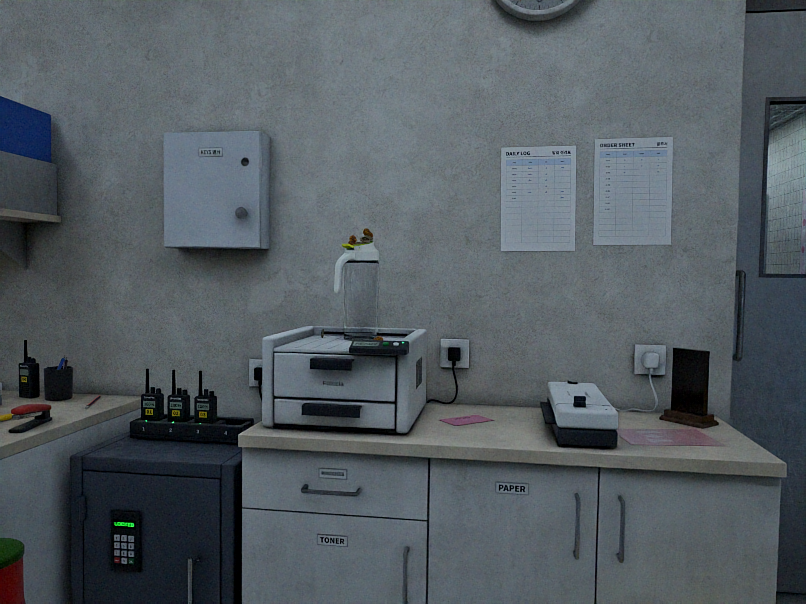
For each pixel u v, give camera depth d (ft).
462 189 6.197
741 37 5.778
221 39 6.477
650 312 5.996
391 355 4.986
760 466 4.450
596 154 5.997
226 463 5.234
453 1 6.130
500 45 6.085
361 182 6.336
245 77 6.459
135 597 5.363
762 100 7.450
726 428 5.427
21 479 5.020
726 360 5.918
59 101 6.762
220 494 5.224
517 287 6.163
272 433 5.041
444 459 4.834
